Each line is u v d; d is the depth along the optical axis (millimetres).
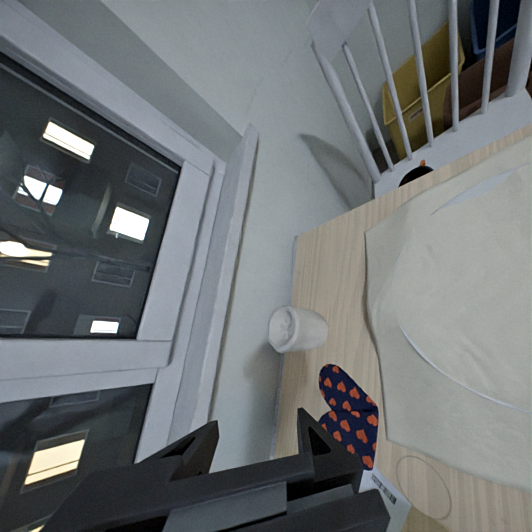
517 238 176
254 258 467
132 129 378
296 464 69
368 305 274
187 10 373
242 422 417
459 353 187
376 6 714
